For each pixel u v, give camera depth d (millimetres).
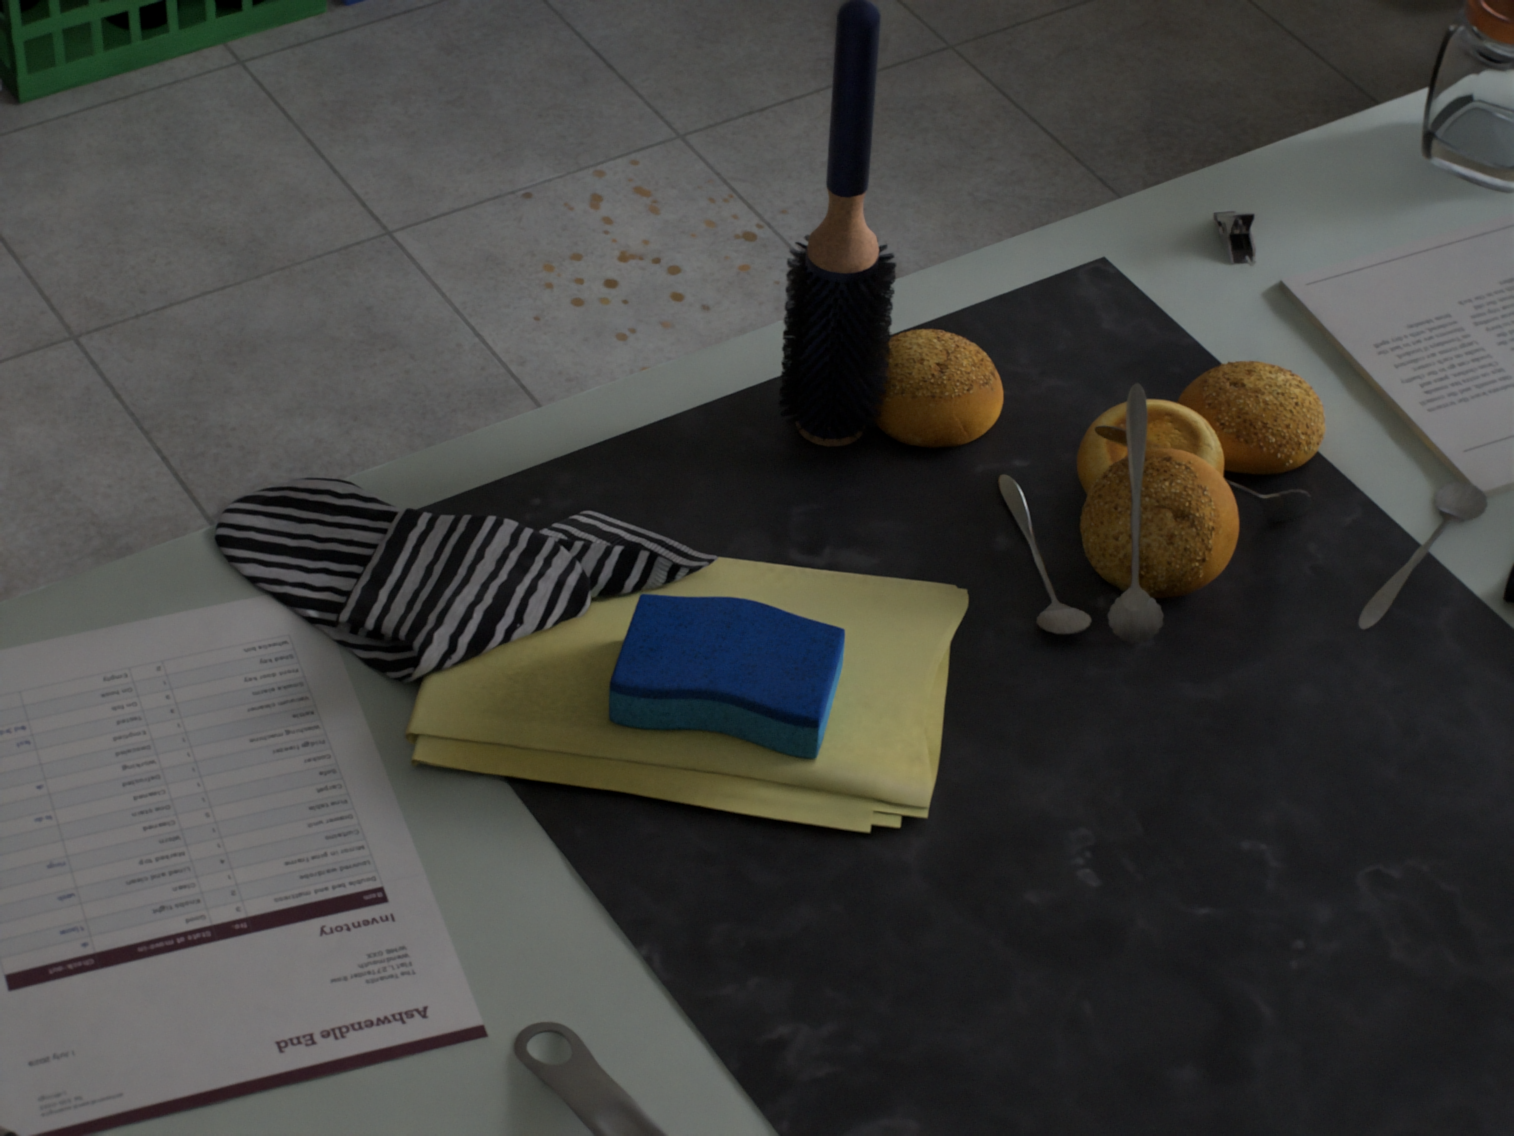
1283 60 3423
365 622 1697
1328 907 1590
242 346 3054
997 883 1595
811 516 1776
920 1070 1513
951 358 1815
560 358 3054
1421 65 3423
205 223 3182
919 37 3435
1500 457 1818
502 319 3091
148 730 1651
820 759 1632
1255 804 1636
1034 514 1782
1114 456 1763
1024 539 1768
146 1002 1529
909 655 1688
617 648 1686
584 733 1640
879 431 1827
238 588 1727
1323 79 3401
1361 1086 1514
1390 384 1859
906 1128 1490
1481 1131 1497
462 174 3248
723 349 1875
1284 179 2002
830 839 1612
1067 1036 1530
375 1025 1523
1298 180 2002
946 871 1599
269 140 3279
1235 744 1665
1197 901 1590
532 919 1572
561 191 3233
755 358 1870
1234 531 1727
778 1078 1508
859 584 1724
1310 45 3444
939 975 1553
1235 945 1571
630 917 1574
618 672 1633
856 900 1585
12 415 2977
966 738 1663
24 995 1531
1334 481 1808
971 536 1769
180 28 3358
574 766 1632
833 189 1720
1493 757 1663
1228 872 1604
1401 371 1868
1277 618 1730
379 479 1789
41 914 1565
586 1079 1496
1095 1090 1508
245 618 1710
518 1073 1507
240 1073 1501
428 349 3058
